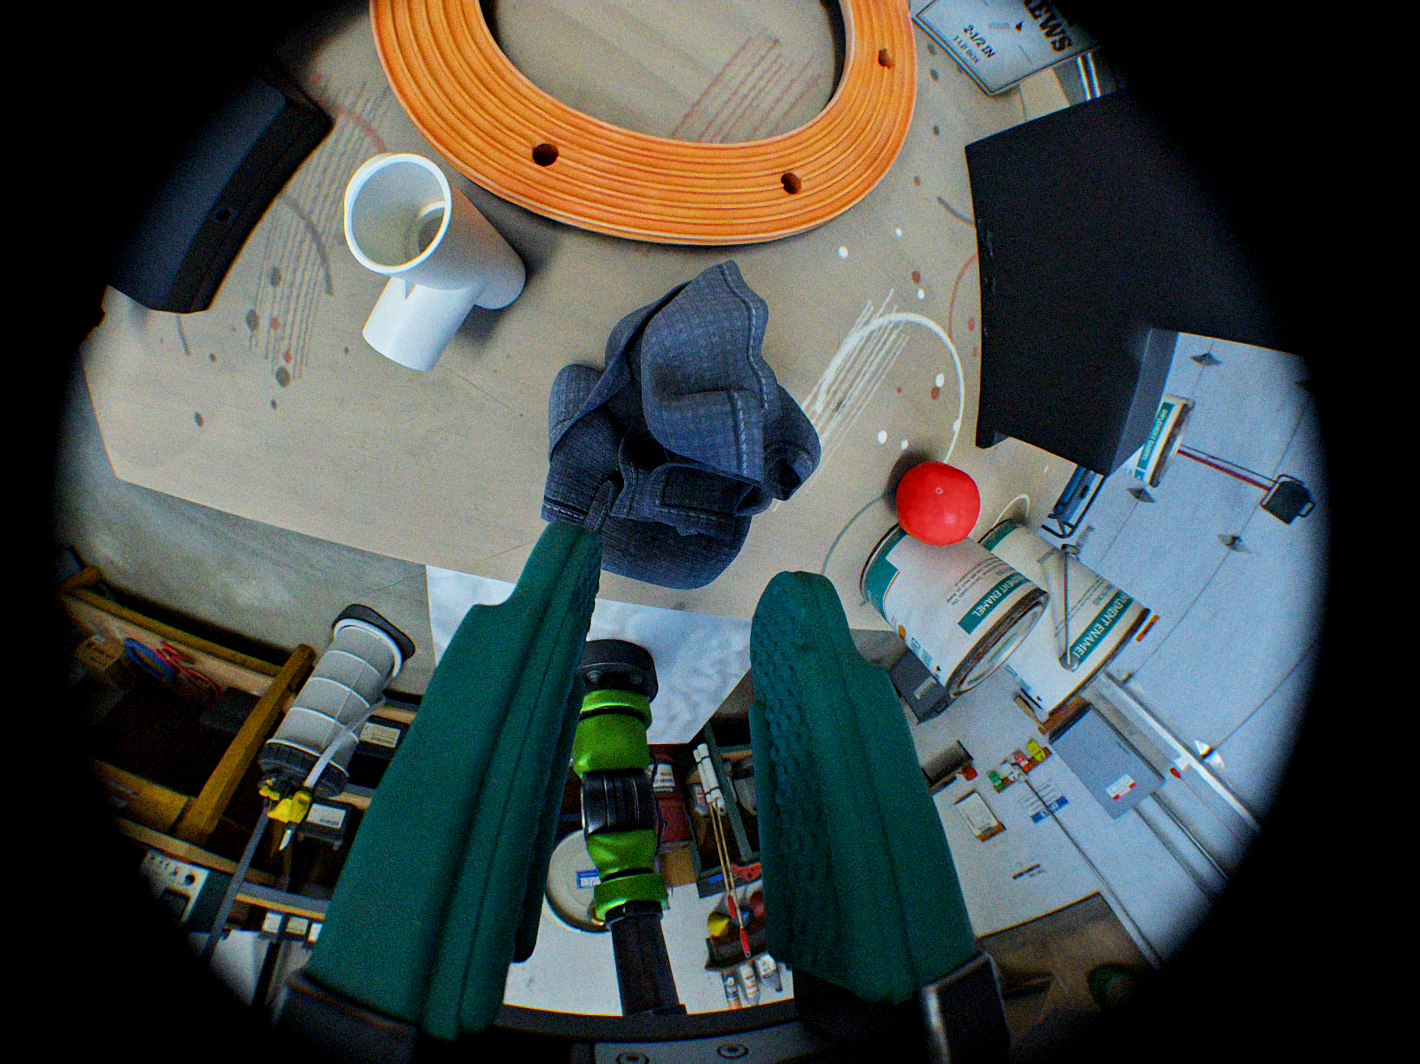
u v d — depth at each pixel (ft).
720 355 0.343
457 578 1.153
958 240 0.430
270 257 0.201
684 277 0.415
